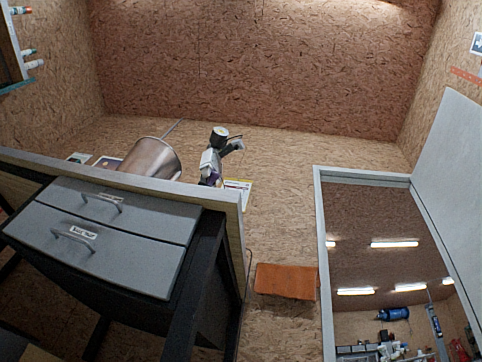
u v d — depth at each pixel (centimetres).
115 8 161.0
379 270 648.1
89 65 182.7
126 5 161.3
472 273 98.4
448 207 134.2
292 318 86.9
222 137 72.0
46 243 29.4
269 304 91.6
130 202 46.0
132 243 37.2
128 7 162.8
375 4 171.5
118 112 229.3
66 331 52.0
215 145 72.6
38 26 106.2
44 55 121.0
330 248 559.6
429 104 188.0
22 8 77.6
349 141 240.5
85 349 47.3
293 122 240.8
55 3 114.7
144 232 40.3
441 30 165.0
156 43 187.7
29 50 94.0
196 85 215.7
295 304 93.3
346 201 457.3
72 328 54.2
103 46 182.0
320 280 101.2
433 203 152.7
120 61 194.2
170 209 47.2
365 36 189.1
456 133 133.0
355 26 184.2
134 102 223.1
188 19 177.3
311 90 220.6
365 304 852.1
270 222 136.0
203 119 238.0
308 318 87.7
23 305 50.7
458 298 857.1
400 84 214.3
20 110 107.7
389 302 860.3
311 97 224.8
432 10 169.4
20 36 92.9
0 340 24.5
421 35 184.5
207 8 172.9
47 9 109.1
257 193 156.3
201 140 204.5
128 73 202.9
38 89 122.9
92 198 43.6
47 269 31.9
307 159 200.9
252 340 75.4
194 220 46.1
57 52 134.7
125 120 218.9
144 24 175.2
